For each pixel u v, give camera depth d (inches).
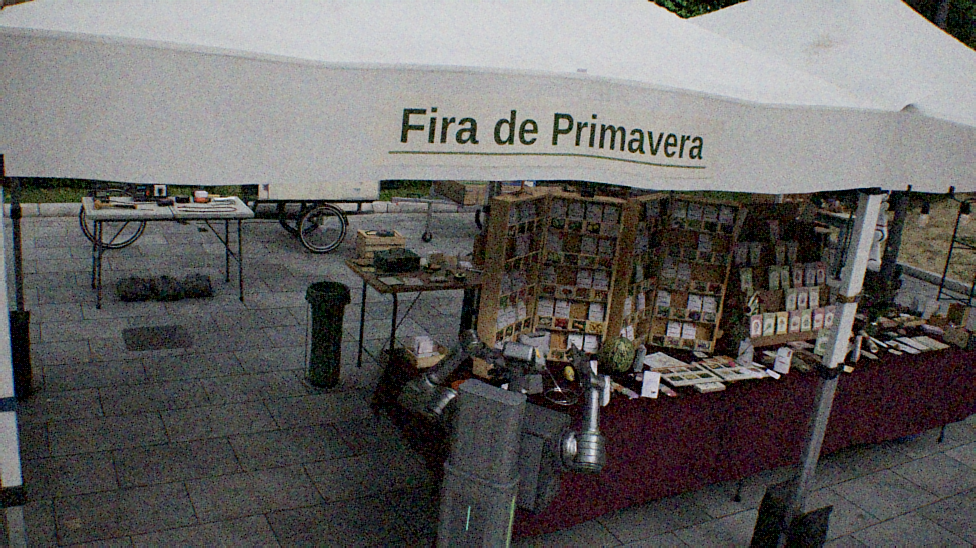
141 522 141.96
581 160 94.91
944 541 164.95
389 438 183.93
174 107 71.50
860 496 180.80
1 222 67.92
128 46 68.45
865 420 182.63
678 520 164.01
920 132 128.27
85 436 167.48
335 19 88.39
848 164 118.38
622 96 95.55
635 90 96.32
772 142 109.93
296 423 185.36
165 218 238.46
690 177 104.59
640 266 167.68
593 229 153.51
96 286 255.83
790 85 116.31
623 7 122.55
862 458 199.70
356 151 81.30
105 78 68.10
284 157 77.75
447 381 145.45
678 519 164.38
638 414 144.04
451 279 205.68
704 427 153.35
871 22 171.44
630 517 163.29
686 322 176.25
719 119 104.58
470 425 98.75
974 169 139.59
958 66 173.26
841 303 130.82
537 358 142.92
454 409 105.01
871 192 124.77
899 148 126.54
